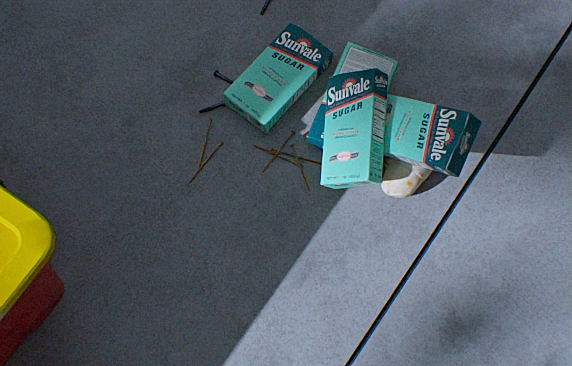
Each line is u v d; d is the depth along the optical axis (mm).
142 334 1241
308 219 1294
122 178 1319
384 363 1223
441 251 1275
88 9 1416
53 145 1338
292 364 1224
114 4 1418
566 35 1397
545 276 1261
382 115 1232
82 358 1230
